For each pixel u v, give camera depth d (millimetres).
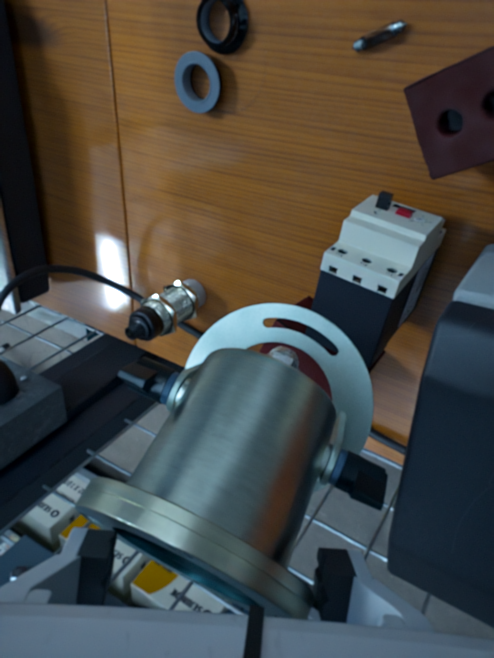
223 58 395
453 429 275
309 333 344
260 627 140
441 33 318
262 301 471
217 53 393
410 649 143
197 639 136
